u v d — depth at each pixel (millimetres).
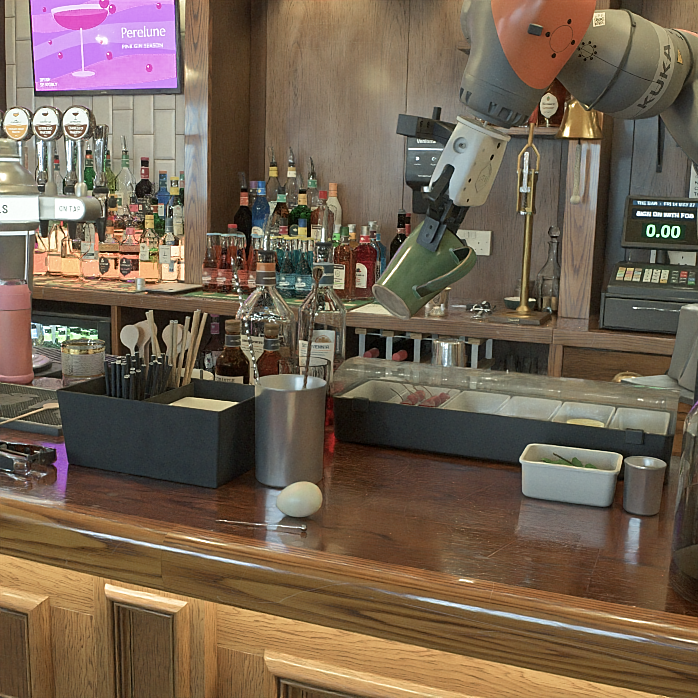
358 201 3482
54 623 1221
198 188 3360
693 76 1331
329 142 3488
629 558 978
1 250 1753
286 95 3523
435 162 3195
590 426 1243
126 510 1079
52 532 1062
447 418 1317
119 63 3710
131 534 1025
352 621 935
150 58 3653
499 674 995
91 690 1215
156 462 1189
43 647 1219
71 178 1915
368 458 1315
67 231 3661
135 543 1021
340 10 3393
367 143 3434
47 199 1844
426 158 3205
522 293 2887
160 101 3727
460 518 1086
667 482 1241
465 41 3243
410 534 1032
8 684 1286
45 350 2054
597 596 884
